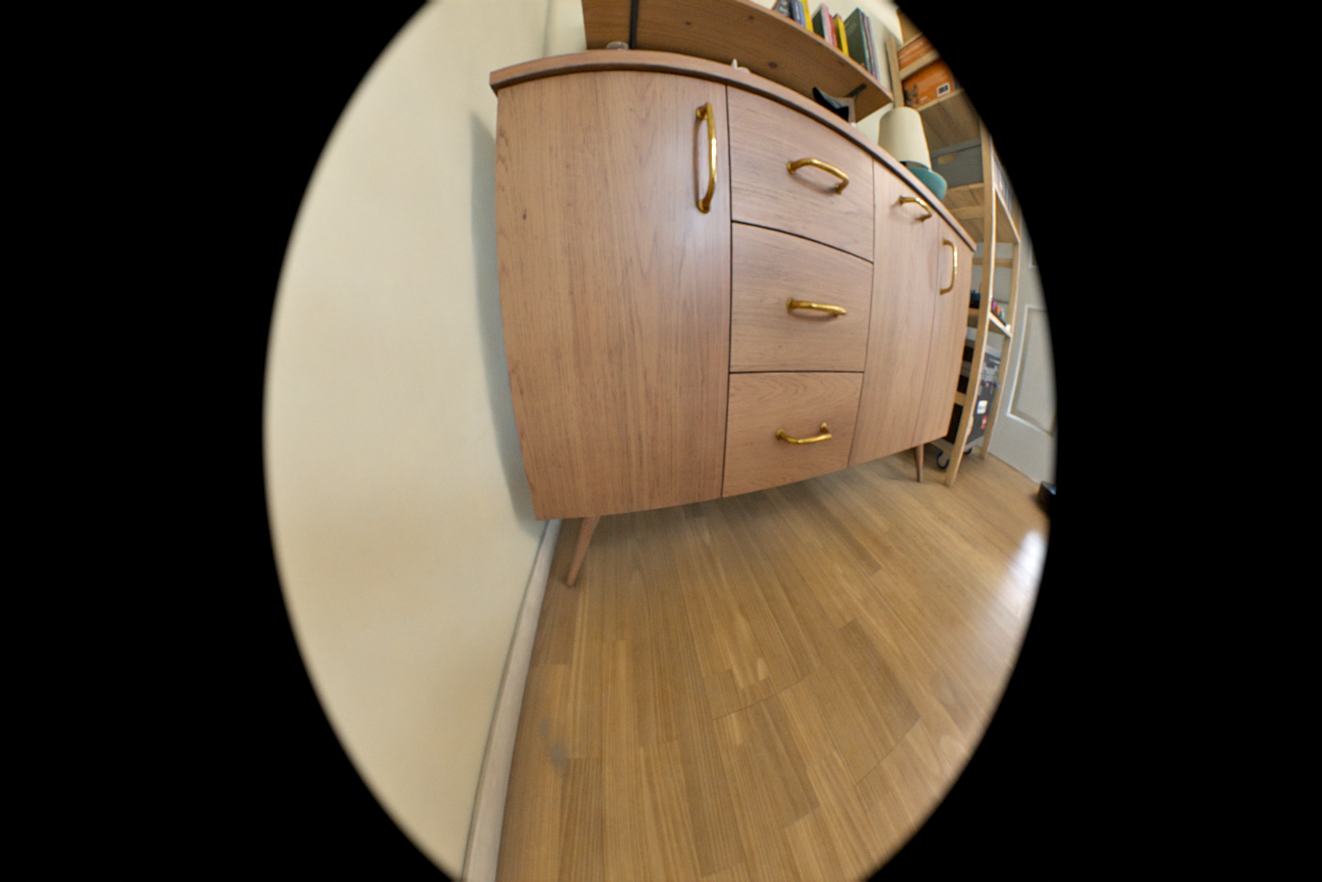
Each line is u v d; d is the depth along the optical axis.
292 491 0.059
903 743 0.188
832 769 0.209
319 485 0.082
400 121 0.114
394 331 0.165
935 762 0.138
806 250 0.362
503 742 0.235
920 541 0.514
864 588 0.457
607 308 0.346
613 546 0.661
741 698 0.336
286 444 0.056
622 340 0.363
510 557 0.403
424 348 0.214
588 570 0.589
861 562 0.521
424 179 0.173
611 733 0.300
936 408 0.564
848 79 0.448
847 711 0.269
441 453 0.244
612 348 0.364
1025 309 0.485
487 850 0.120
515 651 0.340
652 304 0.355
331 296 0.088
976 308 0.517
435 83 0.141
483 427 0.352
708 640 0.435
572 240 0.310
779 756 0.249
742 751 0.267
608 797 0.223
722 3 0.342
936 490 0.681
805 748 0.247
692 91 0.264
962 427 0.612
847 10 0.436
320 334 0.082
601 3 0.340
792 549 0.607
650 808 0.214
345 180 0.077
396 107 0.103
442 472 0.243
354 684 0.076
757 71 0.550
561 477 0.408
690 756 0.271
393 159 0.121
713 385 0.407
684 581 0.561
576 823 0.190
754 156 0.306
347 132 0.063
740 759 0.258
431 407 0.228
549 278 0.319
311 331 0.074
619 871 0.148
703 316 0.372
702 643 0.431
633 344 0.367
